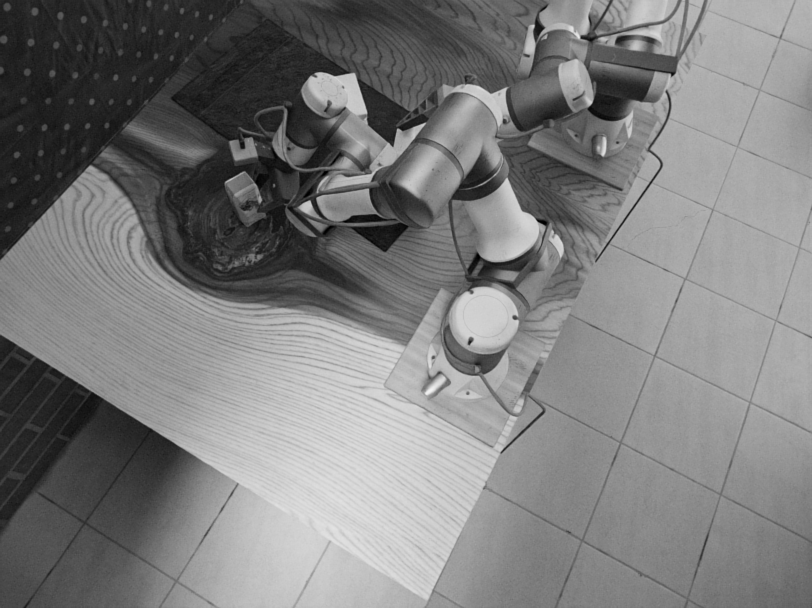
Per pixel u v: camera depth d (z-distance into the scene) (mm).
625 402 1819
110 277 1041
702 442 1779
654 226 2061
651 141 1186
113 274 1043
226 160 1141
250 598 1586
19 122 953
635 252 2020
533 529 1672
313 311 1027
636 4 826
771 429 1800
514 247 814
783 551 1668
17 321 1005
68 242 1064
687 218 2077
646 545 1664
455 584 1613
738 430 1796
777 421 1810
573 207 1122
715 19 2447
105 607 1569
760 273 2002
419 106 919
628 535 1673
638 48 814
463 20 1297
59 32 940
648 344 1893
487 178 734
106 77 1064
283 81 1213
